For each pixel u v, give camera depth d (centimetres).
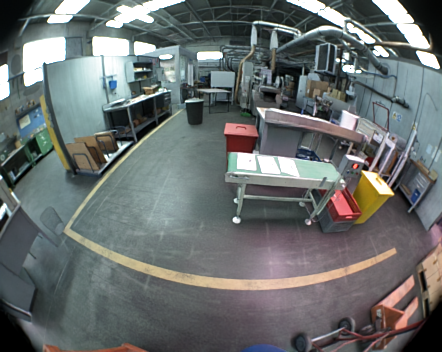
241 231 135.0
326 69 351.2
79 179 184.6
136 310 68.2
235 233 133.3
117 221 133.7
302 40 294.0
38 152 245.9
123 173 201.4
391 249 82.7
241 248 120.7
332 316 56.1
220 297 85.8
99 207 145.1
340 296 68.6
